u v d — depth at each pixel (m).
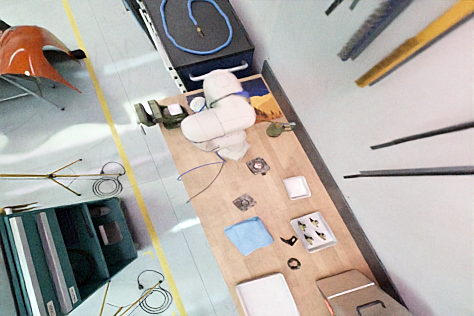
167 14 0.829
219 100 0.306
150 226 1.590
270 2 0.670
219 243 0.722
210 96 0.320
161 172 1.672
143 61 1.870
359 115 0.421
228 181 0.764
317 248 0.699
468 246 0.323
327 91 0.486
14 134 1.739
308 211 0.742
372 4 0.294
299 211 0.743
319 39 0.431
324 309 0.681
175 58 0.790
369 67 0.346
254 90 0.834
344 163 0.560
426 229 0.389
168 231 1.583
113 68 1.857
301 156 0.782
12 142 1.725
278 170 0.772
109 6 1.987
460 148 0.270
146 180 1.659
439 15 0.229
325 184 0.735
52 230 0.915
